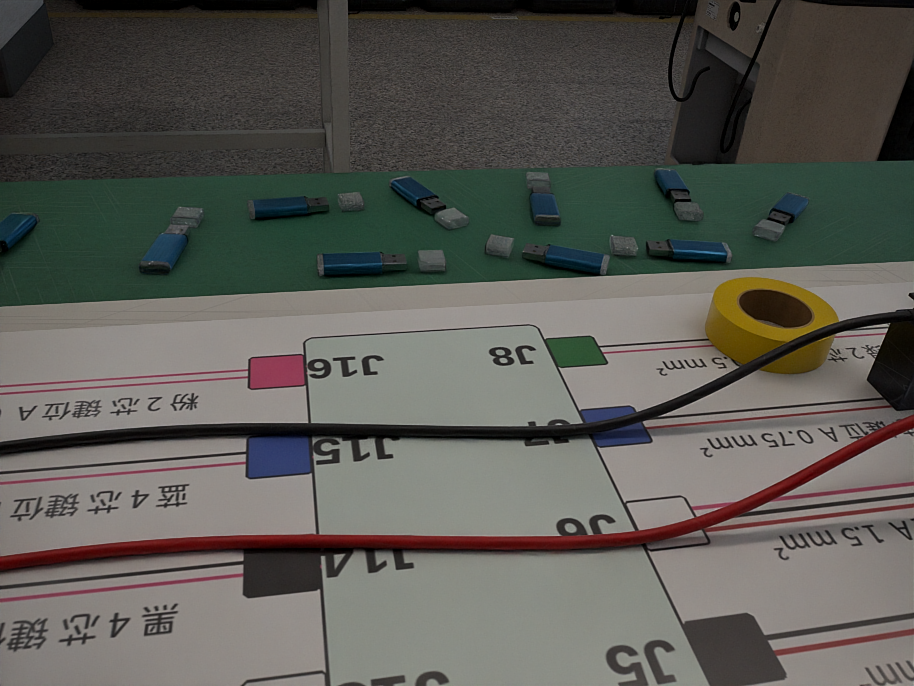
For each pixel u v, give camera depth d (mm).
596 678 248
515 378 371
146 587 266
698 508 310
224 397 348
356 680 243
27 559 268
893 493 322
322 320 401
